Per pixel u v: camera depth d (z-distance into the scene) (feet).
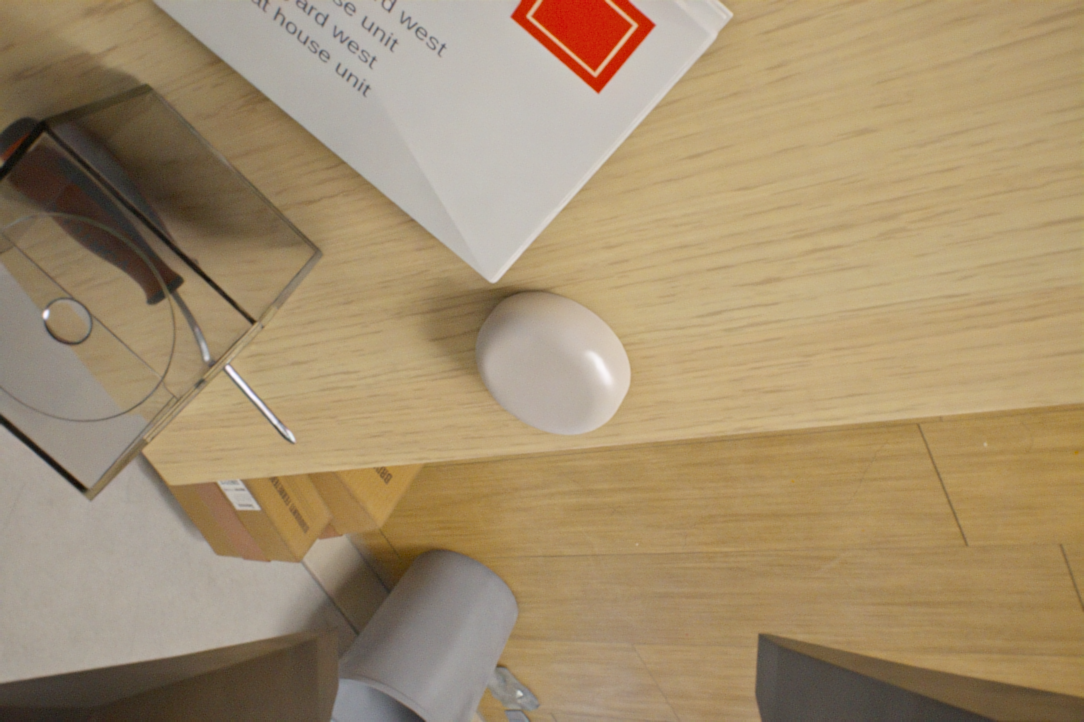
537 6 0.927
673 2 0.877
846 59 0.896
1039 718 0.353
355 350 1.372
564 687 6.452
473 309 1.244
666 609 5.599
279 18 1.044
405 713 6.073
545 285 1.178
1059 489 4.165
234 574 5.811
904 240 0.975
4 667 4.844
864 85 0.903
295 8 1.029
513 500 5.555
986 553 4.507
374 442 1.474
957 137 0.898
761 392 1.149
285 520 5.090
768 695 0.560
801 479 4.669
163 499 5.538
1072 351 0.975
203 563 5.674
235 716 0.451
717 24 0.894
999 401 1.038
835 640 5.220
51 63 1.275
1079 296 0.941
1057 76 0.838
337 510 5.316
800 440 4.537
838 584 4.975
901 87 0.892
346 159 1.120
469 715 5.672
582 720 6.599
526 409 1.236
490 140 1.032
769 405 1.155
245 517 5.089
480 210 1.090
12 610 4.898
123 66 1.231
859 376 1.085
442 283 1.239
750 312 1.091
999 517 4.364
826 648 0.528
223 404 1.563
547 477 5.336
